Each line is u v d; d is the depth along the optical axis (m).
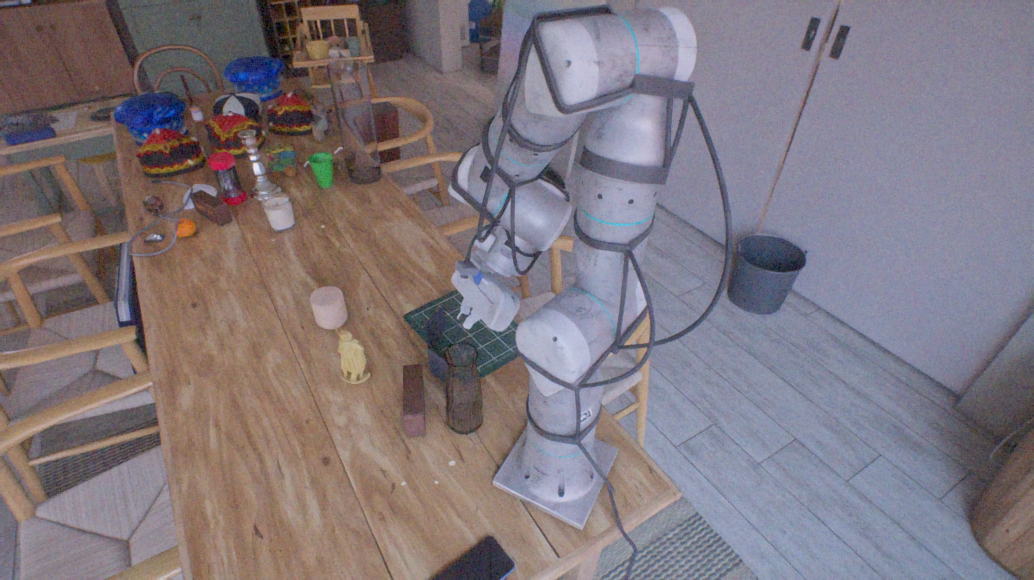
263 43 4.707
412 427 1.136
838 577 1.681
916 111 2.004
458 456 1.127
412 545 0.988
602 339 0.817
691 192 3.066
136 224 1.781
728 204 0.626
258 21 4.599
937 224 2.068
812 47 2.244
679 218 3.223
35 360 1.420
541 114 0.679
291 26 4.984
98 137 2.774
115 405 1.616
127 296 1.541
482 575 0.939
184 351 1.351
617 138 0.667
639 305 0.872
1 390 2.186
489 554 0.966
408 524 1.018
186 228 1.700
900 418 2.134
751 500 1.873
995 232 1.921
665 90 0.635
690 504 1.858
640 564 1.705
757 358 2.374
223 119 2.104
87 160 3.051
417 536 1.001
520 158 0.784
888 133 2.108
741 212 2.820
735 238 2.909
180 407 1.221
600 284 0.801
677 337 0.724
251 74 2.484
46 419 1.270
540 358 0.825
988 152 1.863
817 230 2.493
